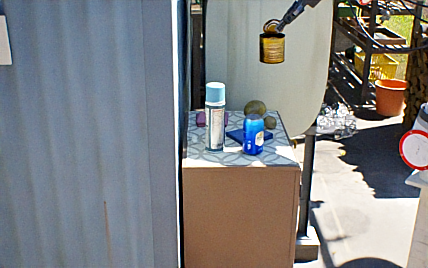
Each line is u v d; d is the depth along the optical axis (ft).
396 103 13.785
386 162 11.366
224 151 5.517
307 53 6.782
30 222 4.881
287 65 6.823
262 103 6.349
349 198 9.901
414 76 12.501
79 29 4.198
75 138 4.508
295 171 5.273
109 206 4.787
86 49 4.242
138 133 4.564
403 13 13.964
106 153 4.587
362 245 8.474
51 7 4.124
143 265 5.105
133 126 4.525
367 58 14.404
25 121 4.434
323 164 11.264
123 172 4.664
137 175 4.716
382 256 8.195
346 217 9.268
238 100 7.002
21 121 4.444
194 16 13.442
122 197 4.789
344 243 8.524
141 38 4.198
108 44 4.252
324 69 6.885
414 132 4.679
